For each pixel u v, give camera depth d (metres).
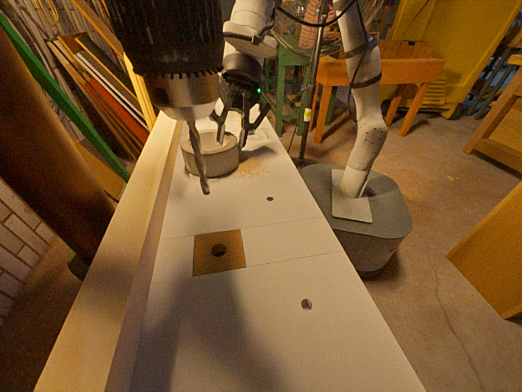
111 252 0.219
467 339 0.794
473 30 1.924
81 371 0.147
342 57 1.630
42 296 0.889
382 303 0.889
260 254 0.265
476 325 0.831
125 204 0.274
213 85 0.136
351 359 0.185
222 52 0.129
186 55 0.111
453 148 1.954
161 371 0.177
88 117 1.508
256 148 0.473
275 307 0.217
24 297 0.879
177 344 0.192
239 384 0.172
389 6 4.029
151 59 0.110
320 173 1.077
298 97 2.361
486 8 1.823
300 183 0.377
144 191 0.294
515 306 0.808
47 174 0.216
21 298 0.875
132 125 1.479
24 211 0.953
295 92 3.154
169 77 0.120
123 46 0.115
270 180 0.383
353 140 2.047
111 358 0.152
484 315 0.859
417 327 0.822
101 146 0.919
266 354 0.187
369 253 0.845
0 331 0.790
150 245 0.246
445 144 2.013
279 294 0.227
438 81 2.193
